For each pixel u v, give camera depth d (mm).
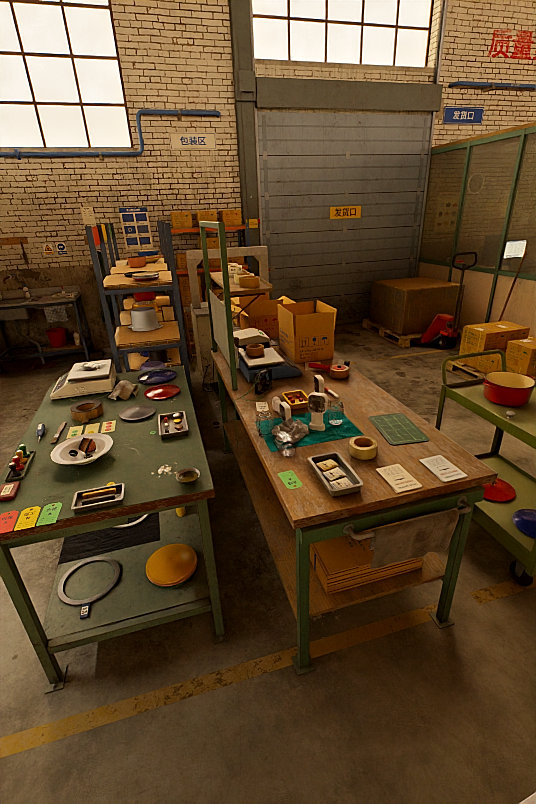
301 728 1505
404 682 1637
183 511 2253
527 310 4831
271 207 5683
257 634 1847
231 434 2976
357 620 1891
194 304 4261
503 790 1325
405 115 5681
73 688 1664
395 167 5932
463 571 2122
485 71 5820
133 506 1403
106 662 1756
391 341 5776
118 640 1846
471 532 2371
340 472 1494
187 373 2941
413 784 1348
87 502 1393
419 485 1431
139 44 4653
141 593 1808
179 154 5197
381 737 1470
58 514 1368
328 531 1364
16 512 1385
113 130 5046
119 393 2209
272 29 5077
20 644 1846
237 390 2271
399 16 5398
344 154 5667
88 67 4741
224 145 5295
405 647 1767
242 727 1515
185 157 5228
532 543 1953
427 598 1984
